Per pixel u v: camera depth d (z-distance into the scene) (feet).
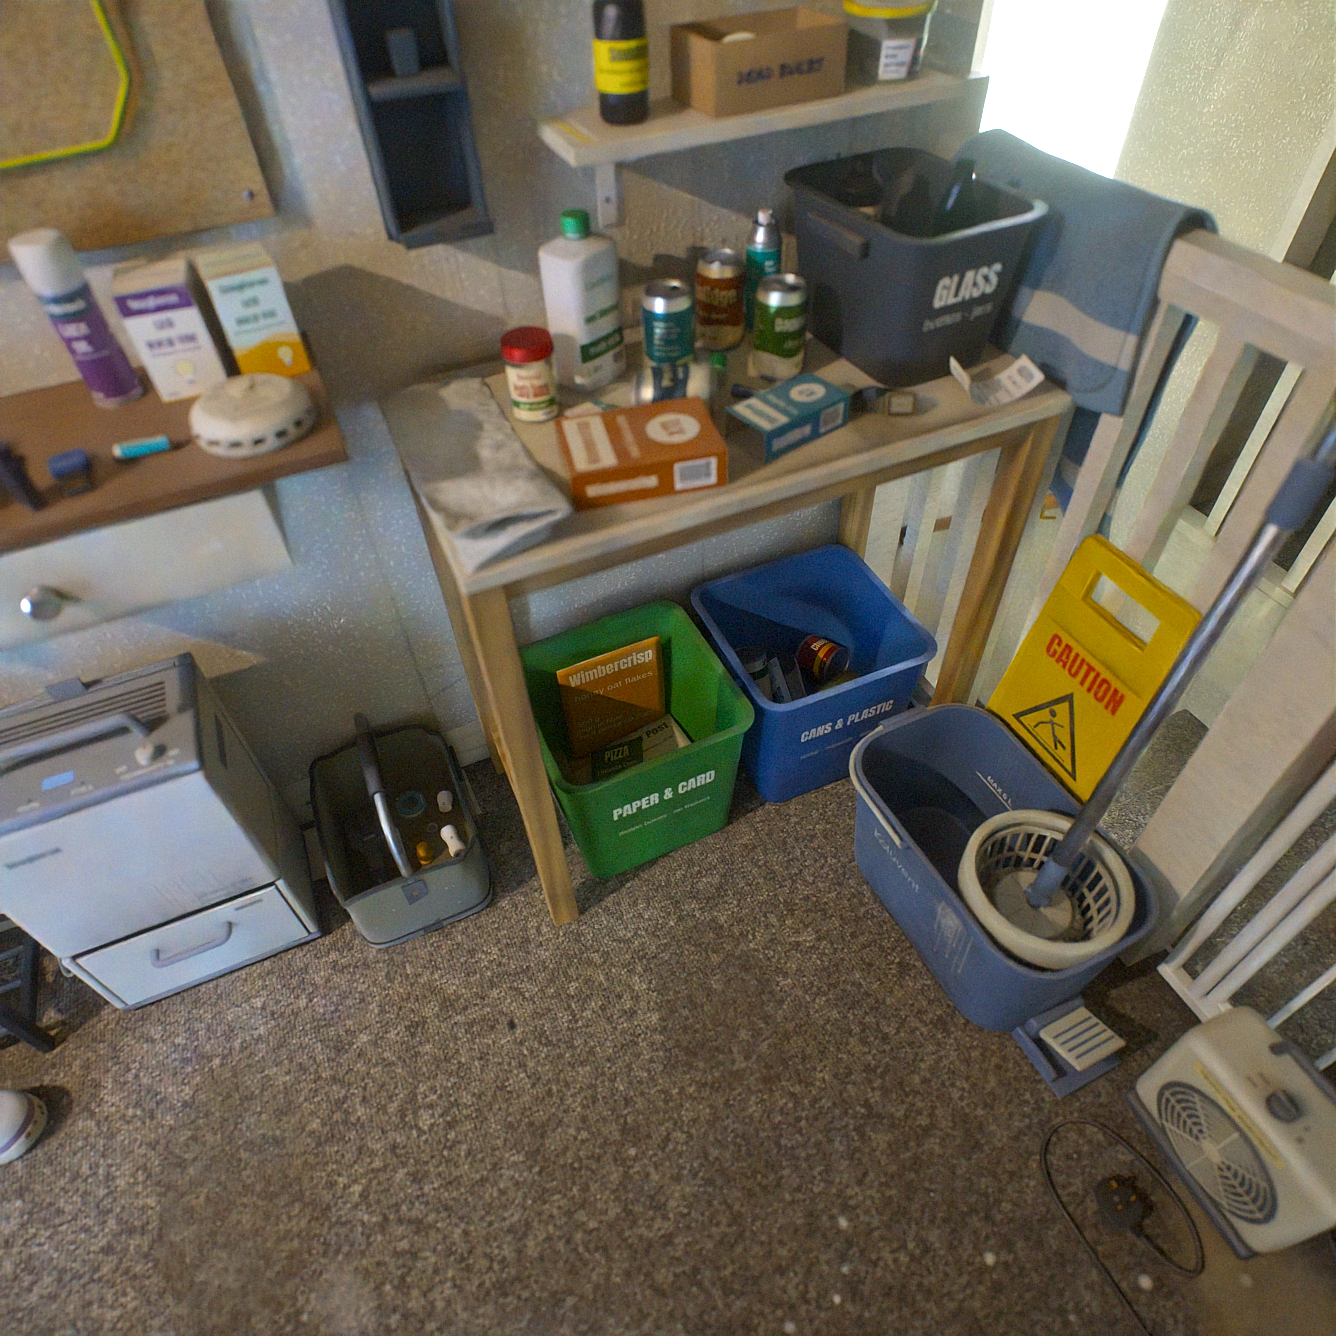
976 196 3.487
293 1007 4.393
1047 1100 3.983
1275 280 2.758
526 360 3.277
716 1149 3.889
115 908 3.843
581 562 3.077
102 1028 4.351
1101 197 3.184
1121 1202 3.637
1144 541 3.564
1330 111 4.902
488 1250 3.655
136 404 3.041
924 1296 3.500
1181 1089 3.541
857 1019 4.261
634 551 3.146
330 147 3.036
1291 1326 3.398
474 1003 4.377
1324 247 5.597
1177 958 4.209
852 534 5.226
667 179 3.588
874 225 3.169
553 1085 4.097
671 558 5.026
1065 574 3.913
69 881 3.630
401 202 3.223
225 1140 3.979
